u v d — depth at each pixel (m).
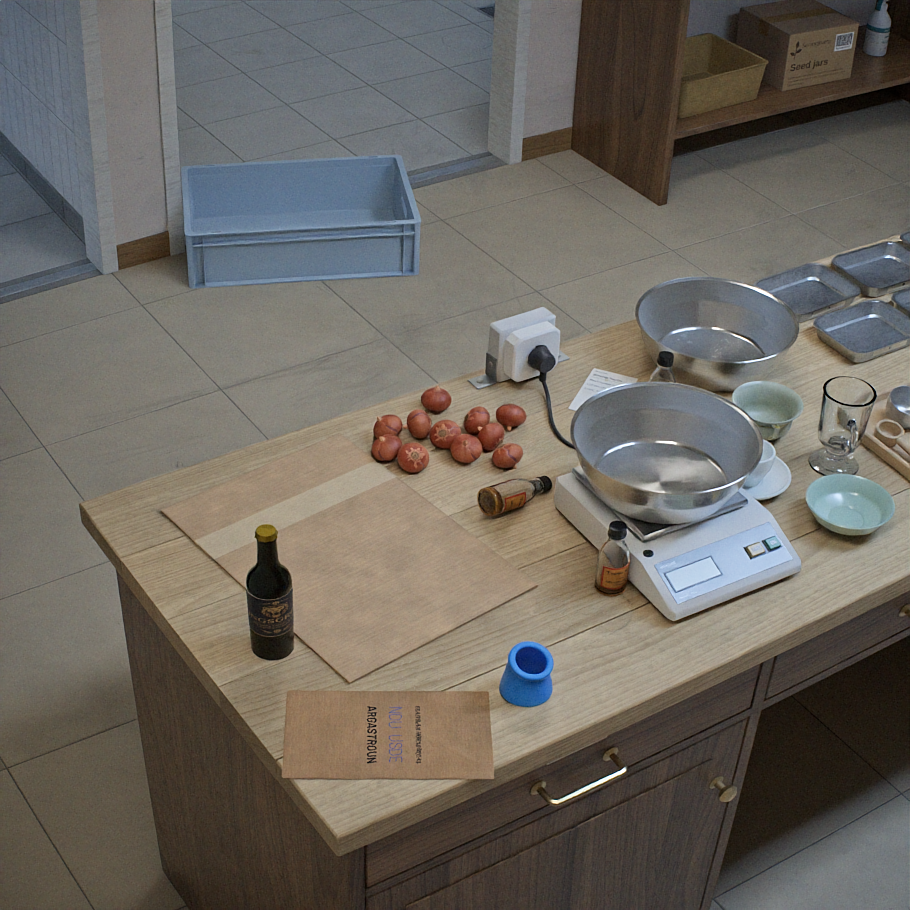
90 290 4.269
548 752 1.933
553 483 2.318
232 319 4.175
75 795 2.902
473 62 5.517
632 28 4.540
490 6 5.937
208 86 5.303
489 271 4.403
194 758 2.312
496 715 1.957
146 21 3.968
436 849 1.981
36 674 3.143
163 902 2.719
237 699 1.962
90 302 4.222
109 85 4.017
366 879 1.938
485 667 2.022
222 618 2.074
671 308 2.625
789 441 2.417
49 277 4.312
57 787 2.914
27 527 3.495
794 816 2.921
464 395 2.481
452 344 4.114
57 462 3.680
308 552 2.176
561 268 4.429
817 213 4.745
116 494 2.265
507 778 1.917
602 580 2.118
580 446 2.200
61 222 4.556
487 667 2.022
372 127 5.082
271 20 5.776
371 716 1.946
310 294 4.281
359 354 4.065
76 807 2.879
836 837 2.881
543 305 4.276
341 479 2.302
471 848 2.025
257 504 2.251
